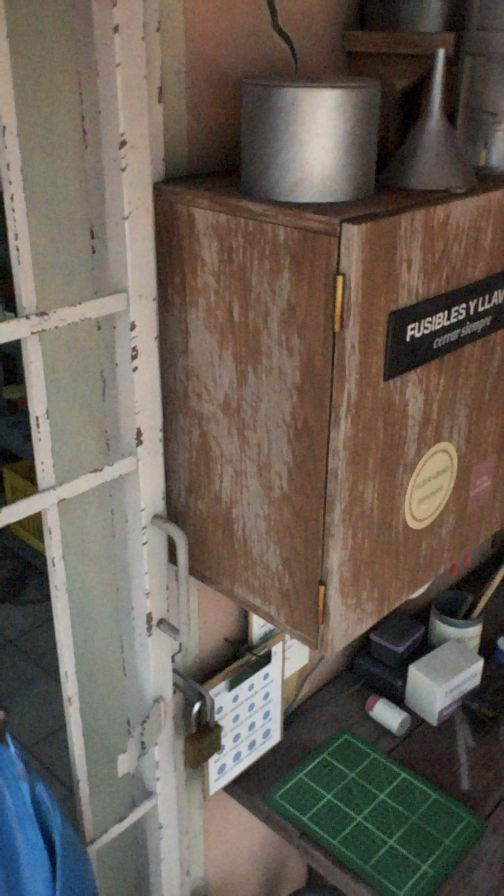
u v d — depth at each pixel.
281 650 1.121
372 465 0.747
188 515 0.889
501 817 1.103
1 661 2.481
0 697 2.350
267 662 1.089
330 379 0.689
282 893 1.456
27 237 0.660
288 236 0.670
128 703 1.071
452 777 1.160
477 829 1.082
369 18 0.840
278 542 0.800
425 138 0.748
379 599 0.840
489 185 0.773
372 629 1.382
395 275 0.678
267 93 0.663
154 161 0.755
